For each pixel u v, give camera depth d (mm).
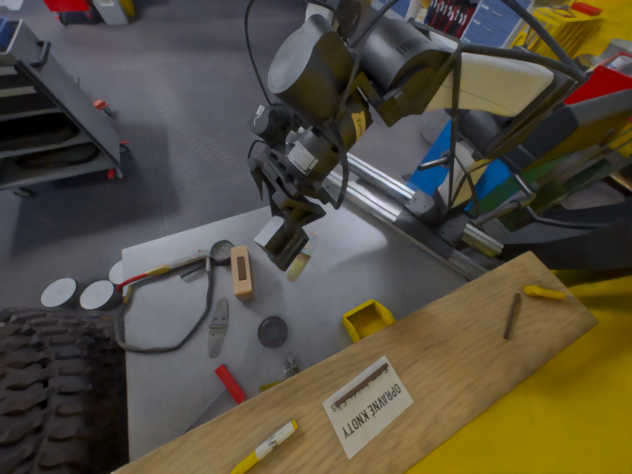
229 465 267
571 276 756
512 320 383
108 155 1620
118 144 1825
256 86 2689
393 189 762
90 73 2545
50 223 1585
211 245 642
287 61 184
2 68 1083
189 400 463
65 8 2916
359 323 562
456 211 560
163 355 499
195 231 661
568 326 386
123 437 675
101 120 1689
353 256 662
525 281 423
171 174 1899
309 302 584
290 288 598
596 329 379
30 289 1358
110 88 2434
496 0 2718
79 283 1327
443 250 644
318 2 422
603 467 182
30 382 458
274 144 570
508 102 279
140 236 1591
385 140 2369
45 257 1462
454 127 266
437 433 298
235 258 548
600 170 1731
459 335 364
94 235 1566
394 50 192
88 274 1430
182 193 1809
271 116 501
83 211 1654
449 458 266
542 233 864
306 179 260
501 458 233
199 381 481
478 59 216
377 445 287
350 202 764
